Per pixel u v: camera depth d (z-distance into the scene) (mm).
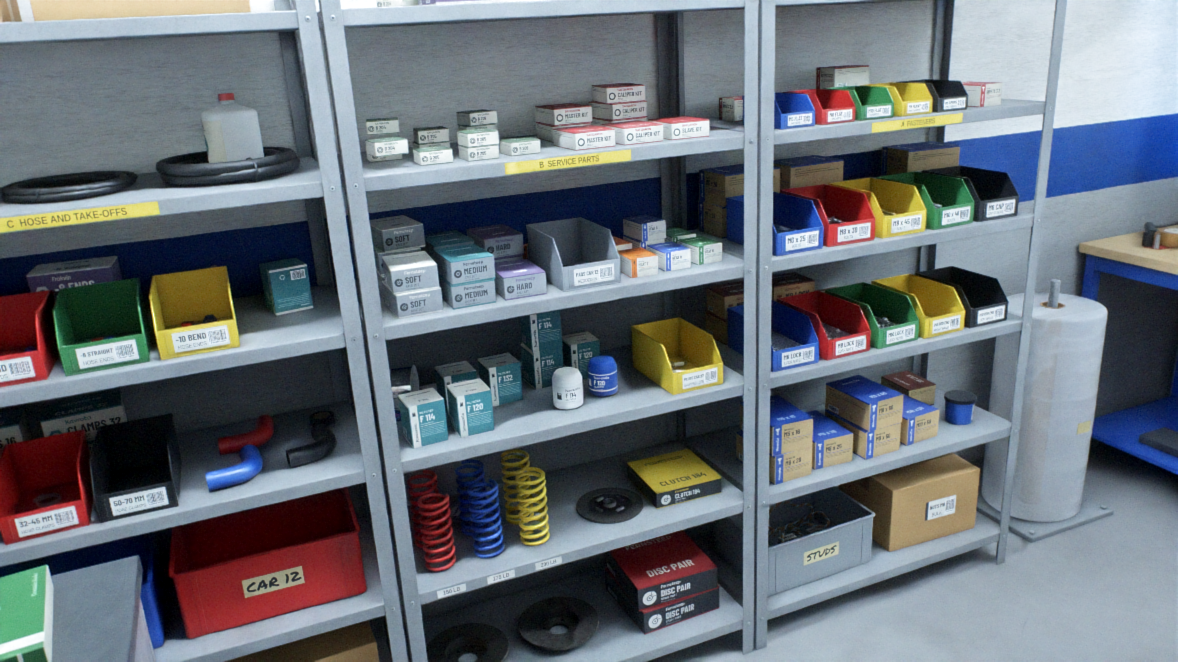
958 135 2970
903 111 2327
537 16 1855
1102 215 3354
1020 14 2934
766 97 2119
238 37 2044
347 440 2126
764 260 2245
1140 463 3548
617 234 2567
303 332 1894
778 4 2069
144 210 1661
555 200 2462
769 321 2304
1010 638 2608
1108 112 3218
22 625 1183
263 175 1802
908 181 2697
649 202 2580
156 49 1986
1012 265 3237
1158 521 3149
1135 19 3145
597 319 2617
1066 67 3078
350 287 1849
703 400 2295
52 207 1634
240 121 1827
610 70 2422
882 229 2409
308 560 2052
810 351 2421
